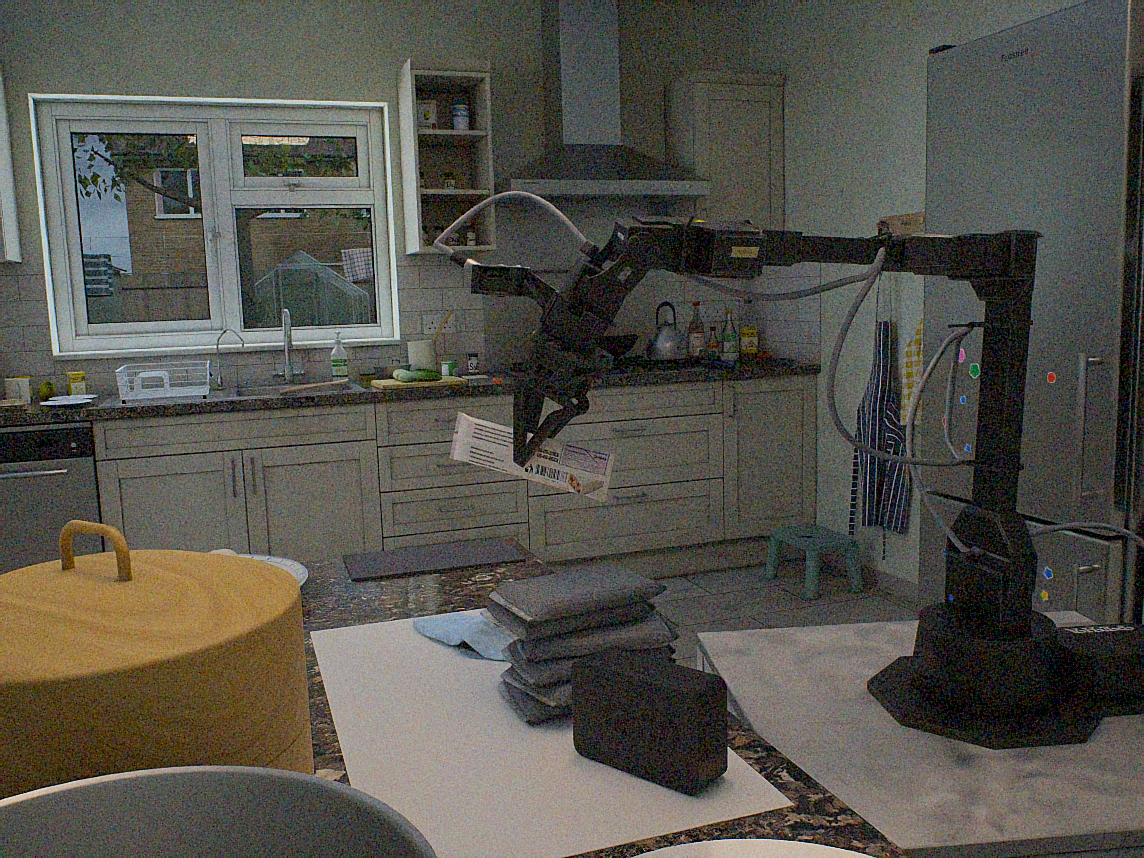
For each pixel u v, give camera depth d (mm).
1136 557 2194
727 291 861
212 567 639
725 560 4438
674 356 4267
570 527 4117
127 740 523
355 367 4313
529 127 4445
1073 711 901
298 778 466
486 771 715
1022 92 2291
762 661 1075
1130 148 2045
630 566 4285
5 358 3858
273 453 3678
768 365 4407
